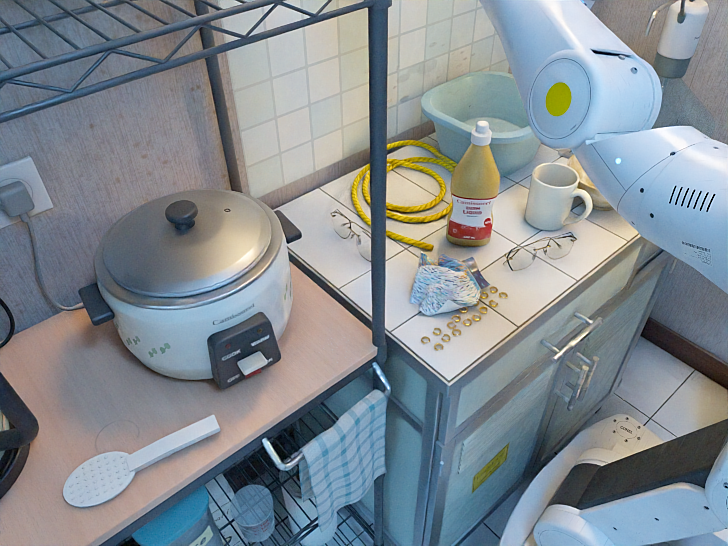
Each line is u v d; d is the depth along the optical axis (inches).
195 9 31.90
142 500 27.07
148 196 37.21
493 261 38.92
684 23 47.21
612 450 47.57
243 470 57.60
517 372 38.89
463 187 36.87
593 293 41.09
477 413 37.60
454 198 37.80
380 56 22.25
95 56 30.80
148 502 27.00
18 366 33.11
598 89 19.36
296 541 40.12
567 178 40.76
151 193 37.24
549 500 46.88
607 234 40.75
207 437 29.48
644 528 36.26
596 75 19.37
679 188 17.29
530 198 40.57
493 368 35.46
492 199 37.38
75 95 15.70
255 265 29.35
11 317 33.66
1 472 27.59
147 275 28.01
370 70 22.78
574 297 38.56
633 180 18.55
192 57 17.36
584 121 19.88
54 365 33.12
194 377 31.07
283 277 31.19
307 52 39.56
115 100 32.70
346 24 40.50
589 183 44.48
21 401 25.34
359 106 45.34
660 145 18.17
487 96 50.30
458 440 37.87
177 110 35.50
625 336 55.38
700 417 66.74
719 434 32.64
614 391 64.59
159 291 27.57
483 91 50.10
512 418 43.78
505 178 46.15
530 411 46.68
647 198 18.14
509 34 22.69
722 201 16.30
